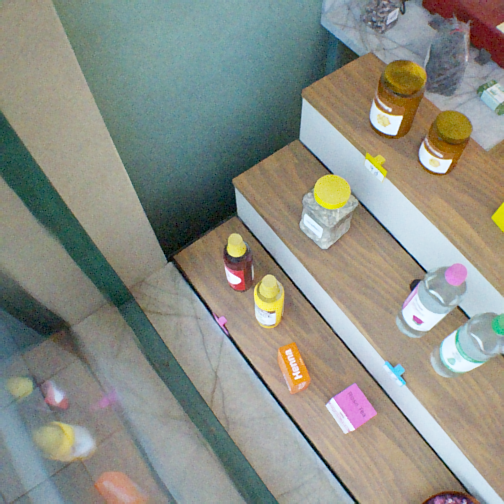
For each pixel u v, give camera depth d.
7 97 0.656
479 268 0.910
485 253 0.913
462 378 0.992
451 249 0.963
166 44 1.026
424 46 1.198
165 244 1.705
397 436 1.116
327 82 1.099
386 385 1.130
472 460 0.924
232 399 1.203
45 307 1.128
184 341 1.268
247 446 1.155
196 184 1.535
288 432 1.166
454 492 1.005
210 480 1.124
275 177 1.208
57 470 1.558
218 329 1.279
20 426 1.620
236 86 1.285
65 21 0.834
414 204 0.978
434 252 1.024
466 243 0.923
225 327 1.242
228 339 1.269
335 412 1.089
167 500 1.516
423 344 1.025
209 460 1.144
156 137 1.245
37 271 1.012
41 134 0.747
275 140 1.628
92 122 0.798
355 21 1.240
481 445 0.933
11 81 0.640
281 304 1.100
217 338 1.269
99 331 1.285
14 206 0.827
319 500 1.098
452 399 0.975
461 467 1.010
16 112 0.685
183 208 1.597
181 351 1.257
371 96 1.079
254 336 1.228
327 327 1.232
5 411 1.642
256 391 1.210
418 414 1.054
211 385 1.219
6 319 1.786
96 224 1.021
